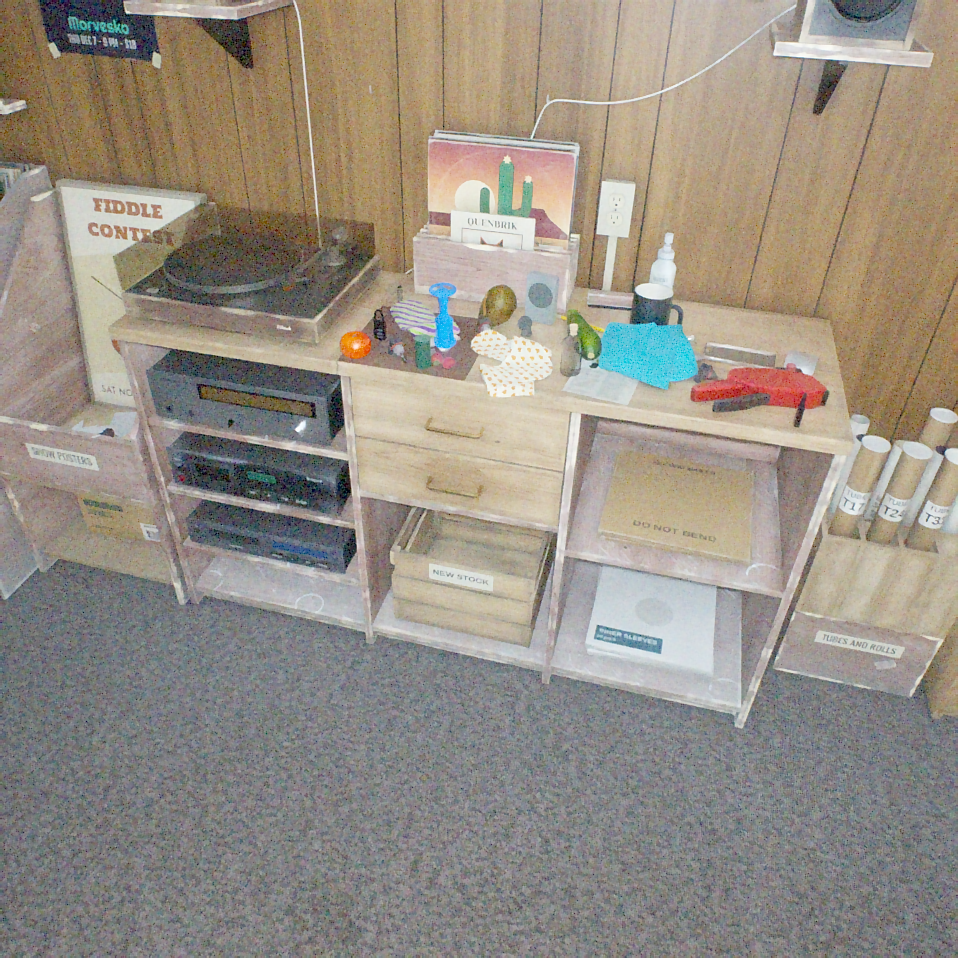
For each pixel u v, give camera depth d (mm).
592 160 1683
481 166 1650
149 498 1941
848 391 1836
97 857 1611
